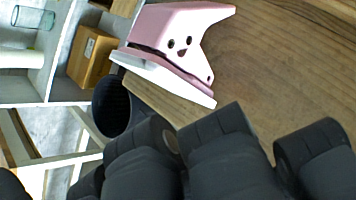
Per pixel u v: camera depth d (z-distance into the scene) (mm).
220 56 231
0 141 868
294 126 193
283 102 198
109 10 1146
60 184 1908
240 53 220
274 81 202
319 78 180
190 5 181
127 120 1347
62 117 1612
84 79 1264
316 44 180
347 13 142
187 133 55
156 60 157
